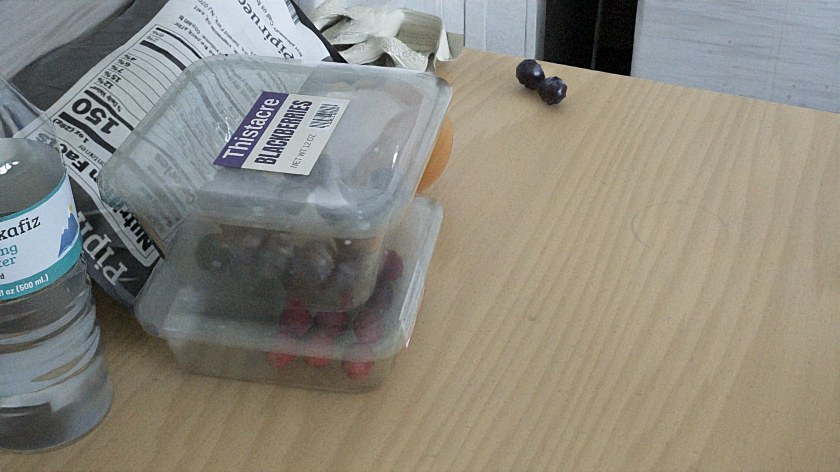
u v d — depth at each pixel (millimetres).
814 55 1589
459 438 534
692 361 575
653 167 723
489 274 635
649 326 598
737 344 585
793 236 661
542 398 555
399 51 804
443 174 720
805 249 650
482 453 526
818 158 729
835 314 603
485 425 541
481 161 732
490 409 549
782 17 1574
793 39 1586
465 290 624
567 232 667
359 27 810
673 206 687
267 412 550
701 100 792
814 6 1552
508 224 674
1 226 456
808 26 1570
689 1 1604
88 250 590
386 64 818
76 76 629
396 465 521
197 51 682
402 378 568
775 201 690
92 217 595
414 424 542
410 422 543
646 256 647
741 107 783
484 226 673
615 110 782
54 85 620
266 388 563
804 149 738
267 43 742
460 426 540
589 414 546
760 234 663
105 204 604
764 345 584
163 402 556
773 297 616
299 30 780
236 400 557
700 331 594
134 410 552
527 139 753
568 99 796
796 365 572
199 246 554
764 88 1640
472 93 805
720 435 533
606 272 635
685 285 625
